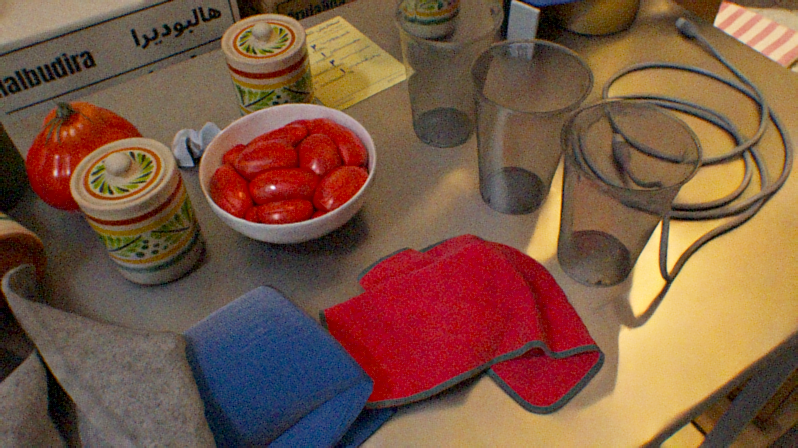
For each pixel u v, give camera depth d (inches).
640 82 27.62
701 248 21.82
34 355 16.72
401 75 28.22
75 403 16.71
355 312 20.01
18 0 30.04
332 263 21.74
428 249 21.91
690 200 23.23
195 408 16.01
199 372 16.95
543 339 18.61
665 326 19.91
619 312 20.27
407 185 23.99
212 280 21.38
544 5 27.80
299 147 22.12
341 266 21.65
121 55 30.95
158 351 16.68
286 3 33.93
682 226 22.46
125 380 16.22
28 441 15.08
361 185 21.06
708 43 28.79
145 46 31.33
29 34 28.24
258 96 23.81
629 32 30.02
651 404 18.29
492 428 17.94
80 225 23.05
